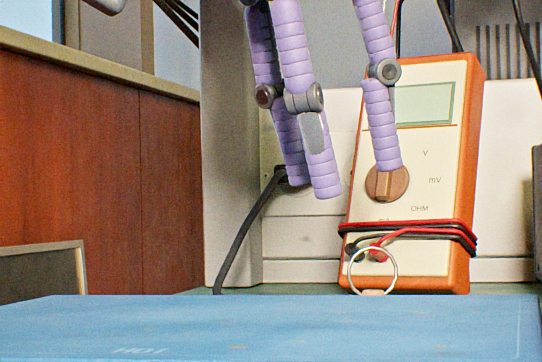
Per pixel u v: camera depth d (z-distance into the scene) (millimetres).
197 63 2584
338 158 809
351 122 811
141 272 1968
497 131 783
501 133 782
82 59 1673
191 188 2281
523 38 522
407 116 658
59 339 342
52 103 1611
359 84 2481
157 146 2073
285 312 410
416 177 638
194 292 764
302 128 468
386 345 310
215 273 795
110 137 1837
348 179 807
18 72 1504
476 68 663
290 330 351
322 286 791
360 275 630
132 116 1944
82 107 1722
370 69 505
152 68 2310
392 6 2464
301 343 318
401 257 621
